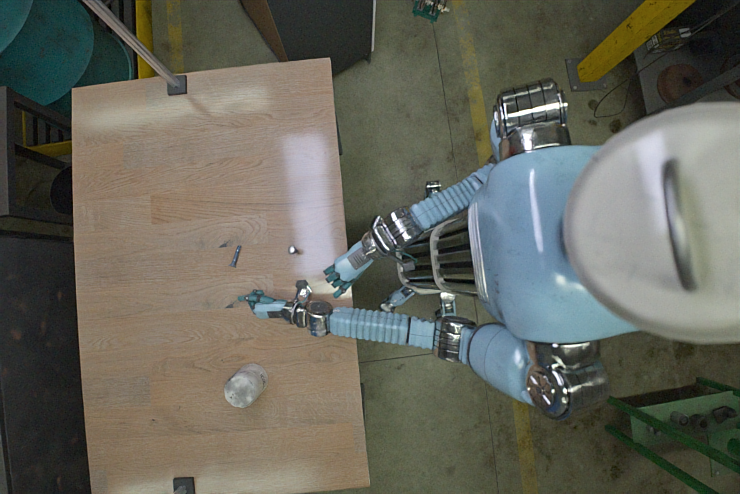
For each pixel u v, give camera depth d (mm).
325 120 1053
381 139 1886
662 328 200
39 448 992
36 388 1014
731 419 1586
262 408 998
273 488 982
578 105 1899
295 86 1060
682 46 1752
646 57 1747
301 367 1005
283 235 1030
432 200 736
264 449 990
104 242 1029
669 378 1801
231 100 1057
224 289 1020
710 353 1809
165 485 982
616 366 1806
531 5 1939
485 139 1886
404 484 1767
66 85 1441
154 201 1037
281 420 995
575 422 1787
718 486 1762
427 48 1920
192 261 1025
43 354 1055
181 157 1046
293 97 1058
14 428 927
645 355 1810
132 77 1749
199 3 1939
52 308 1112
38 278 1074
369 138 1886
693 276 165
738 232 164
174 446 990
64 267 1182
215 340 1010
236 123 1053
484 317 1824
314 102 1057
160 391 1000
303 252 1027
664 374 1803
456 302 1829
